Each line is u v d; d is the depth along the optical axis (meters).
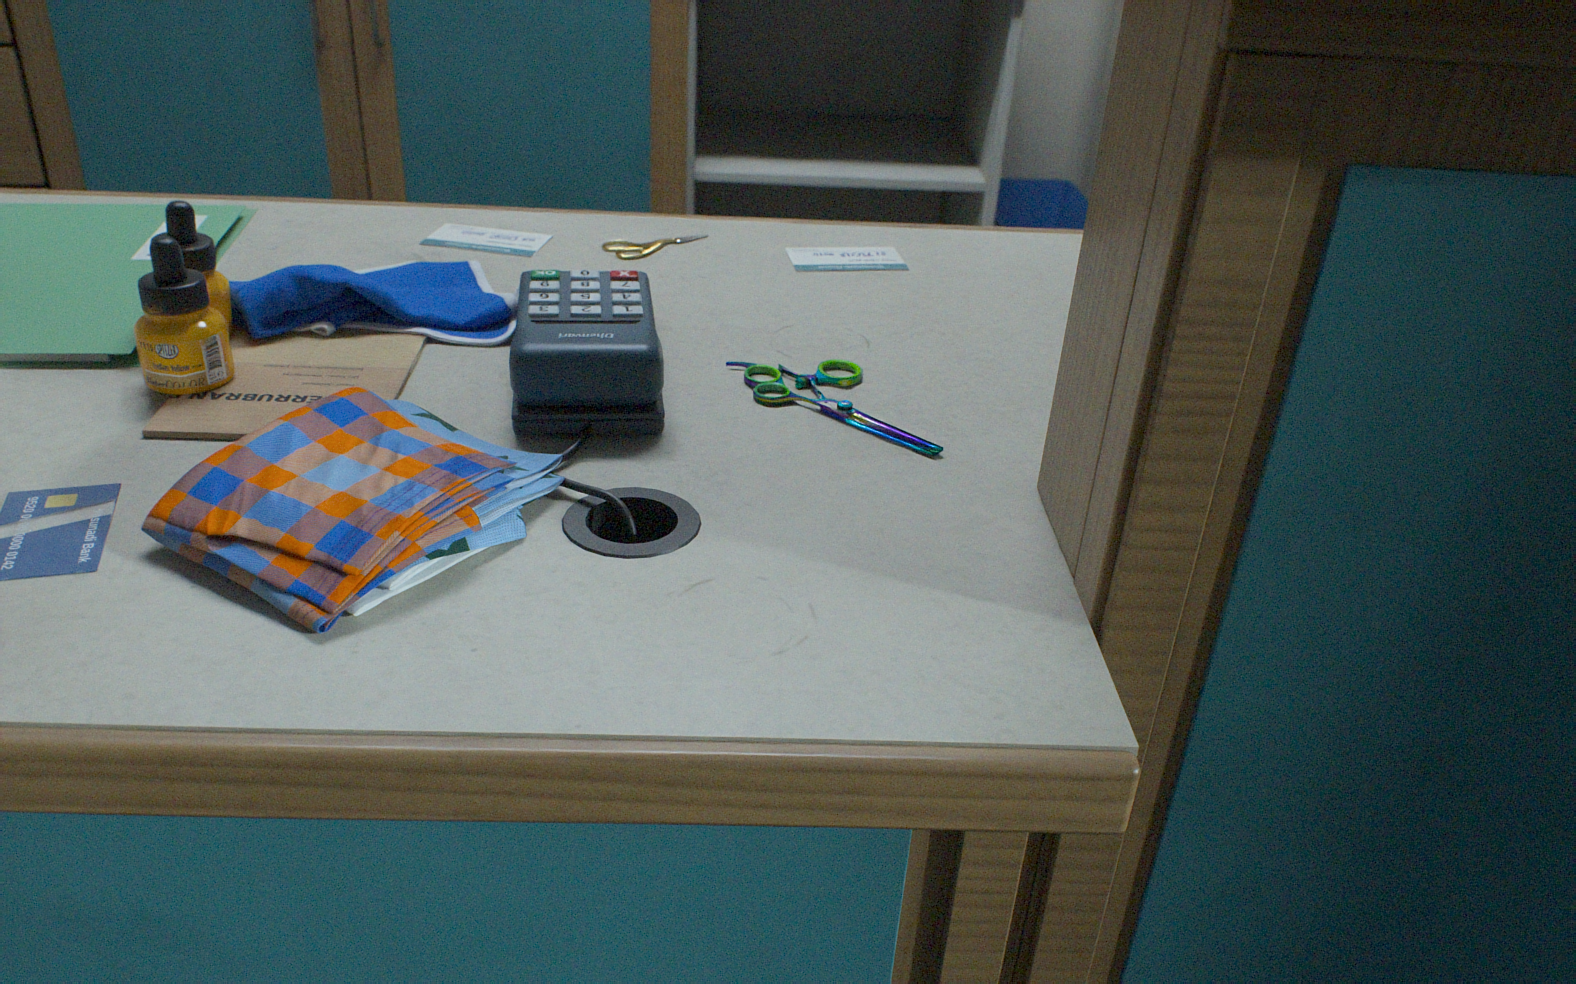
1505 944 0.743
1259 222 0.513
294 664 0.566
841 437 0.775
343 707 0.543
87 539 0.640
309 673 0.561
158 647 0.572
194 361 0.760
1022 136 2.624
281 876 0.692
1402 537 0.596
